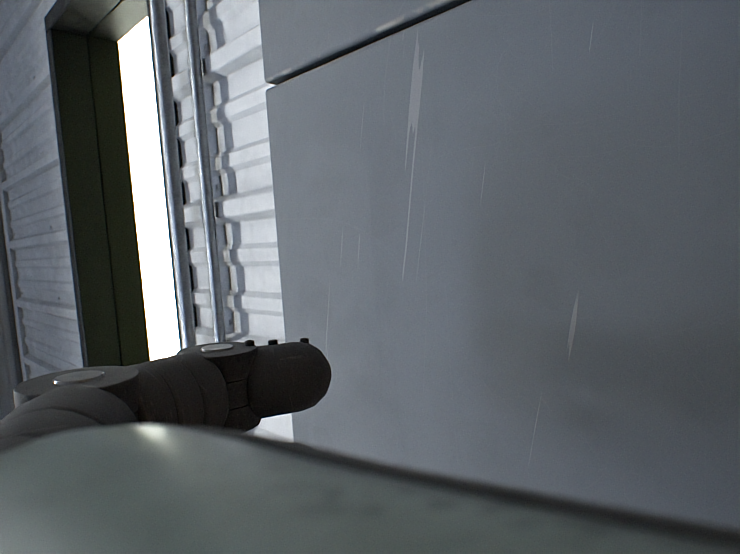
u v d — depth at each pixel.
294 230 0.314
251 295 0.948
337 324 0.296
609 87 0.179
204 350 0.129
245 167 0.923
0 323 2.363
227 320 1.030
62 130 1.590
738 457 0.164
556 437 0.208
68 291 1.775
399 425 0.269
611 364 0.189
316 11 0.280
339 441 0.306
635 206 0.177
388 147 0.254
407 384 0.262
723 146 0.158
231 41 0.879
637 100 0.173
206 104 0.997
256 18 0.854
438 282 0.241
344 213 0.281
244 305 0.965
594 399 0.195
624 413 0.188
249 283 0.957
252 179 0.913
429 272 0.244
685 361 0.172
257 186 0.904
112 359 1.706
